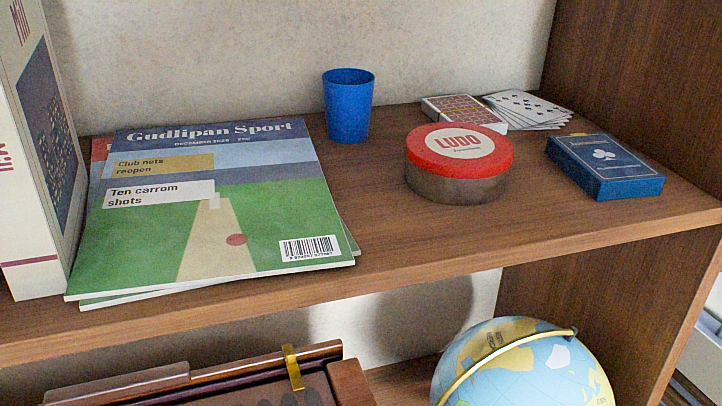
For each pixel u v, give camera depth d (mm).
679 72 505
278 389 603
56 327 336
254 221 423
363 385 598
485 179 454
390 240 421
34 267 345
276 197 453
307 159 510
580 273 681
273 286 373
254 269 375
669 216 460
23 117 316
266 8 551
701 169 498
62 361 690
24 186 318
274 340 785
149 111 567
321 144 556
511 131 594
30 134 325
